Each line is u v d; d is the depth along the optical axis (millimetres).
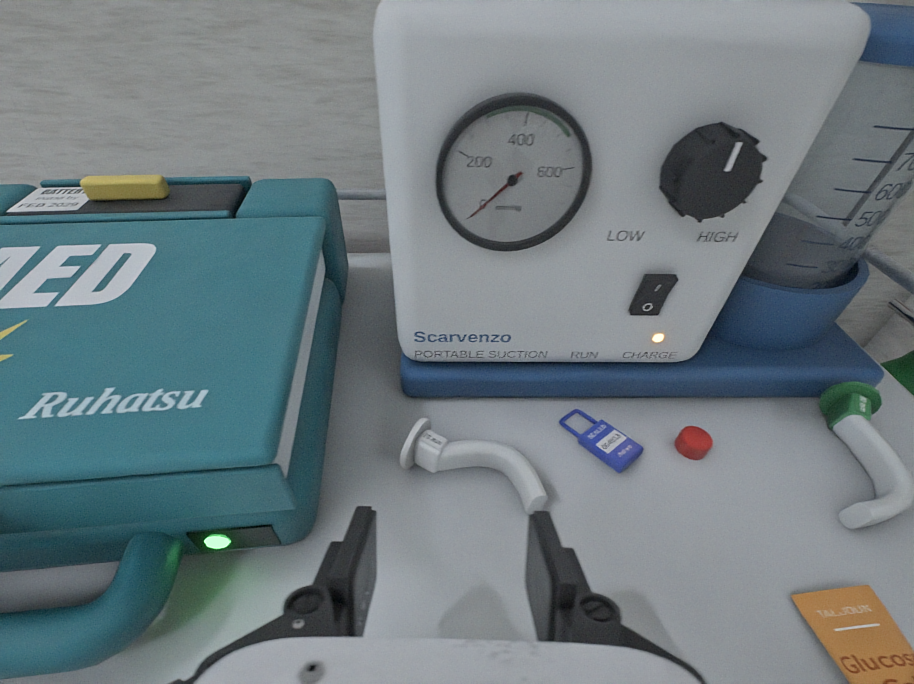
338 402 284
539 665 84
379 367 307
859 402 258
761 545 222
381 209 457
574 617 115
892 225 504
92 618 163
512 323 244
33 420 164
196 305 215
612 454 248
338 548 148
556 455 258
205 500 171
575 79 164
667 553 218
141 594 171
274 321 208
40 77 363
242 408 170
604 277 224
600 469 252
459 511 232
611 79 164
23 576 204
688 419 280
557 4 153
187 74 368
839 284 300
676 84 166
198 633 189
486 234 201
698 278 226
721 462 257
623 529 227
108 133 395
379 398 287
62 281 227
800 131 178
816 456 262
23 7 333
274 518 192
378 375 302
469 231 199
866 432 249
